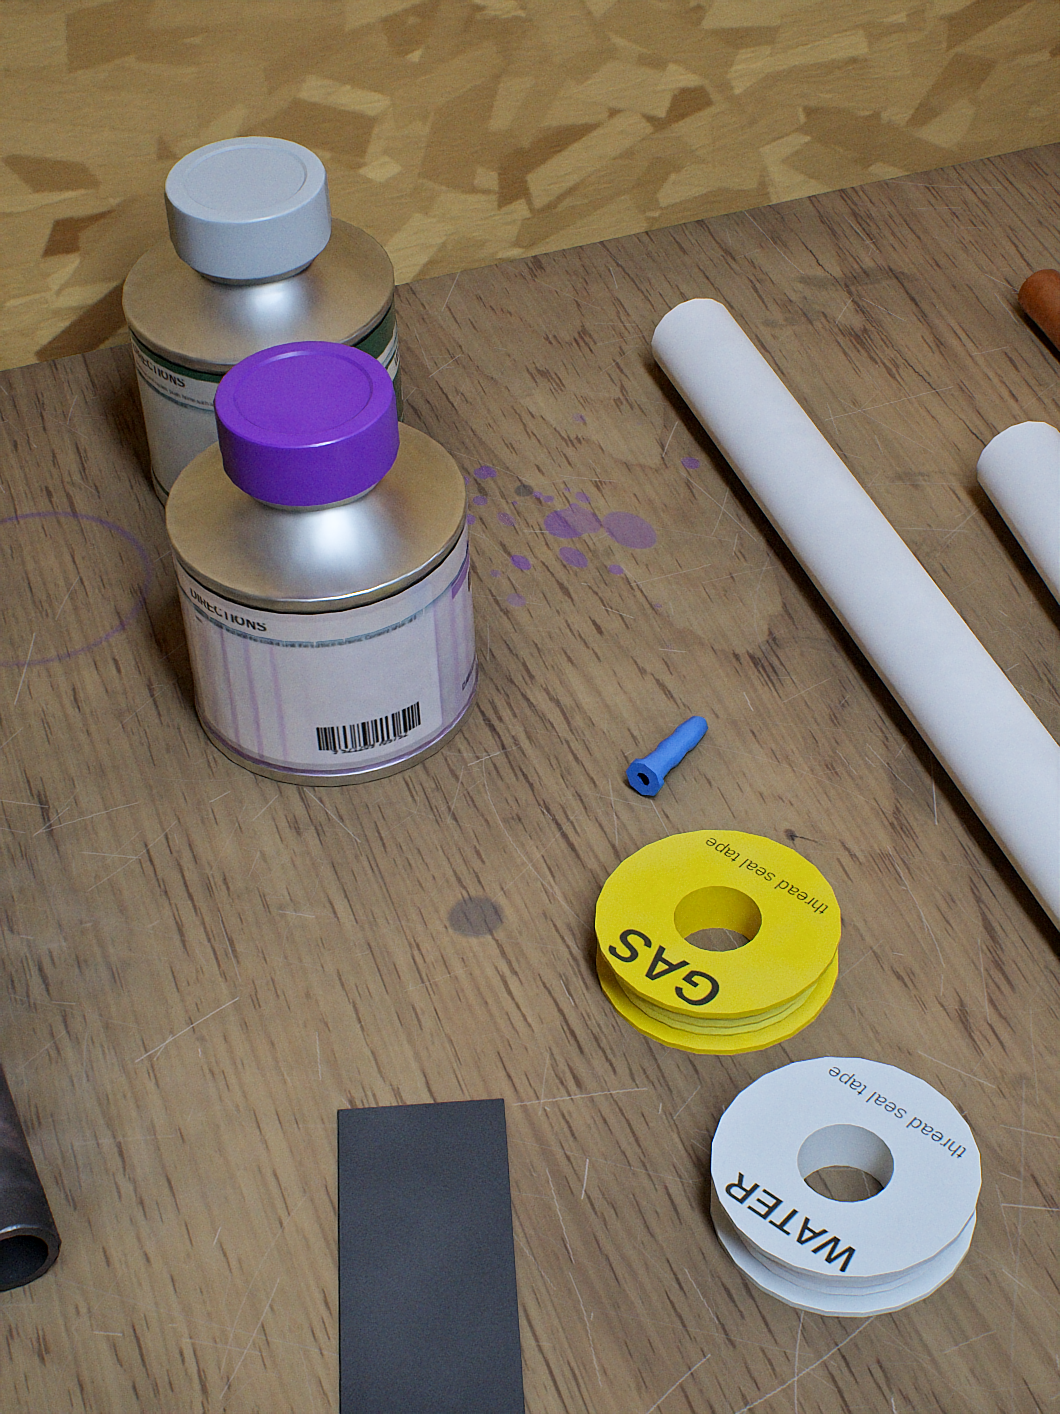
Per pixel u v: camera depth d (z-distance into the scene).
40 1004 0.616
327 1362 0.541
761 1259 0.551
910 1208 0.546
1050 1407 0.527
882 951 0.618
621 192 0.864
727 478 0.752
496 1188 0.570
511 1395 0.533
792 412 0.733
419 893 0.637
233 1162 0.580
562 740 0.675
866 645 0.677
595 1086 0.592
